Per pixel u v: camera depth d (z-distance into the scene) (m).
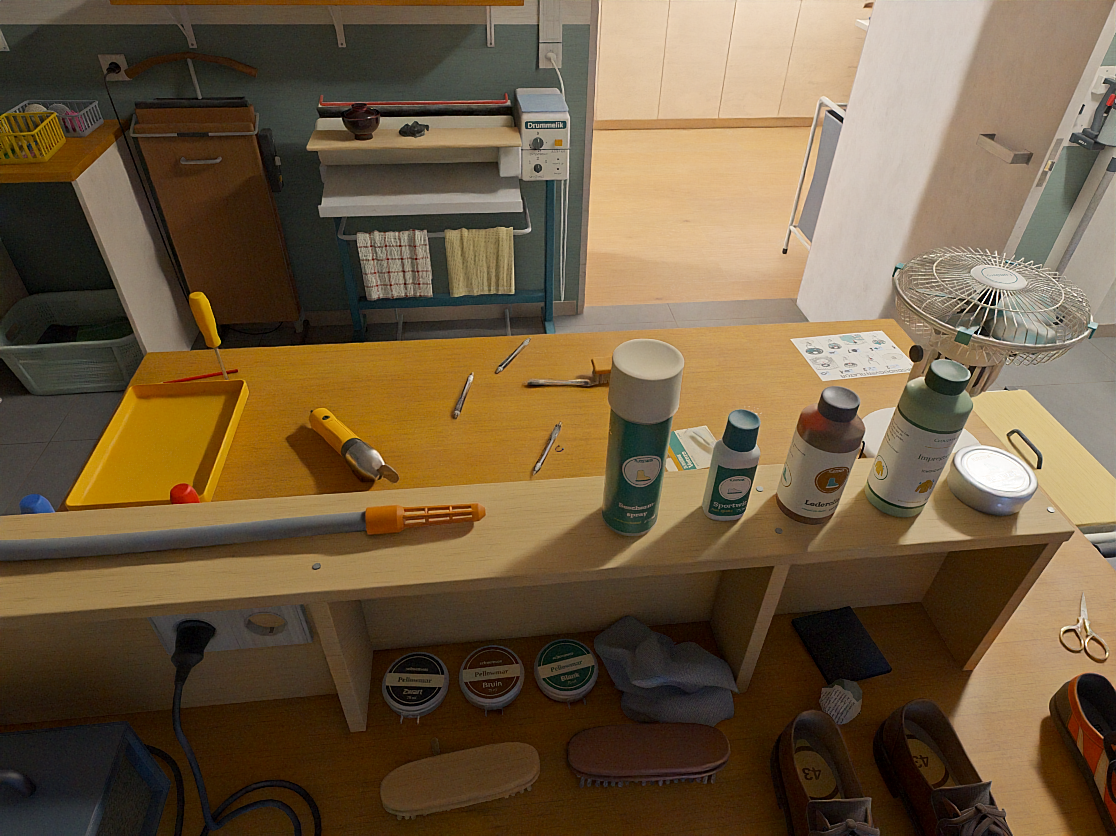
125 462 1.177
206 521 0.732
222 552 0.702
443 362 1.419
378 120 2.272
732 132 5.280
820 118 5.406
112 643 0.767
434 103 2.438
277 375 1.374
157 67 2.463
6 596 0.657
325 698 0.874
